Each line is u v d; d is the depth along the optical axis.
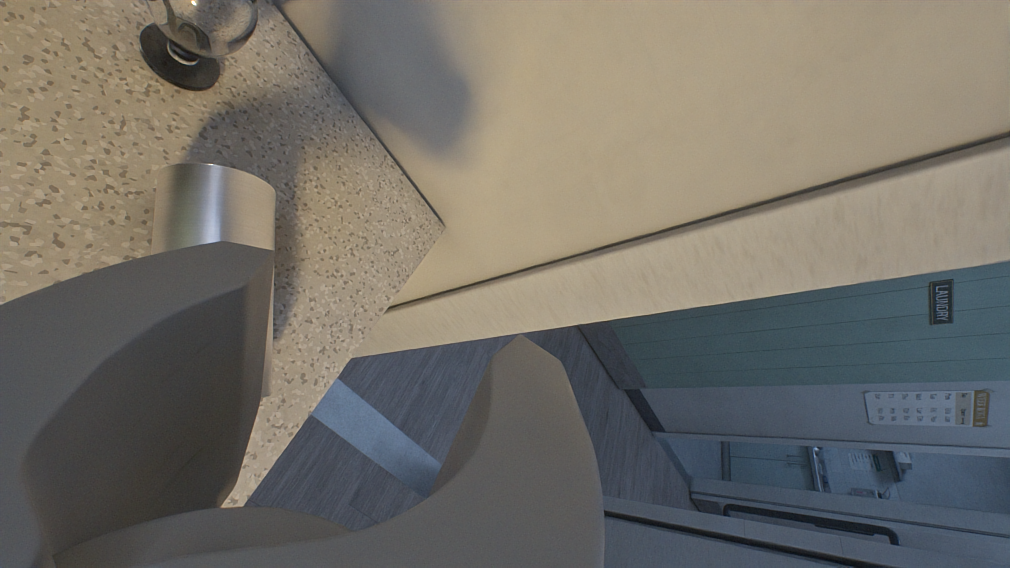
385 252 0.287
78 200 0.167
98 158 0.175
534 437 0.068
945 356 1.600
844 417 2.130
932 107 0.177
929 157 0.190
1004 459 3.615
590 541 0.054
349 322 0.254
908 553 0.743
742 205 0.239
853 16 0.167
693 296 0.288
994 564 0.679
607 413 2.466
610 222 0.283
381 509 1.178
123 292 0.062
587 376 2.351
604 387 2.502
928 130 0.183
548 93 0.236
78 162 0.169
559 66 0.224
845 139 0.197
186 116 0.204
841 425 2.181
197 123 0.208
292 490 1.000
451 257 0.378
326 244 0.252
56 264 0.159
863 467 4.140
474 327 0.430
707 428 2.683
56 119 0.167
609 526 1.095
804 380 1.975
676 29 0.192
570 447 0.070
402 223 0.305
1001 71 0.162
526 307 0.371
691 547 0.951
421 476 1.309
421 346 0.510
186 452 0.080
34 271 0.154
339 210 0.264
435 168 0.309
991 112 0.171
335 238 0.258
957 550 2.480
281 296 0.224
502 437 0.064
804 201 0.216
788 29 0.177
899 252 0.214
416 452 1.312
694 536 0.971
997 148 0.172
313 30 0.266
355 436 1.157
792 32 0.177
